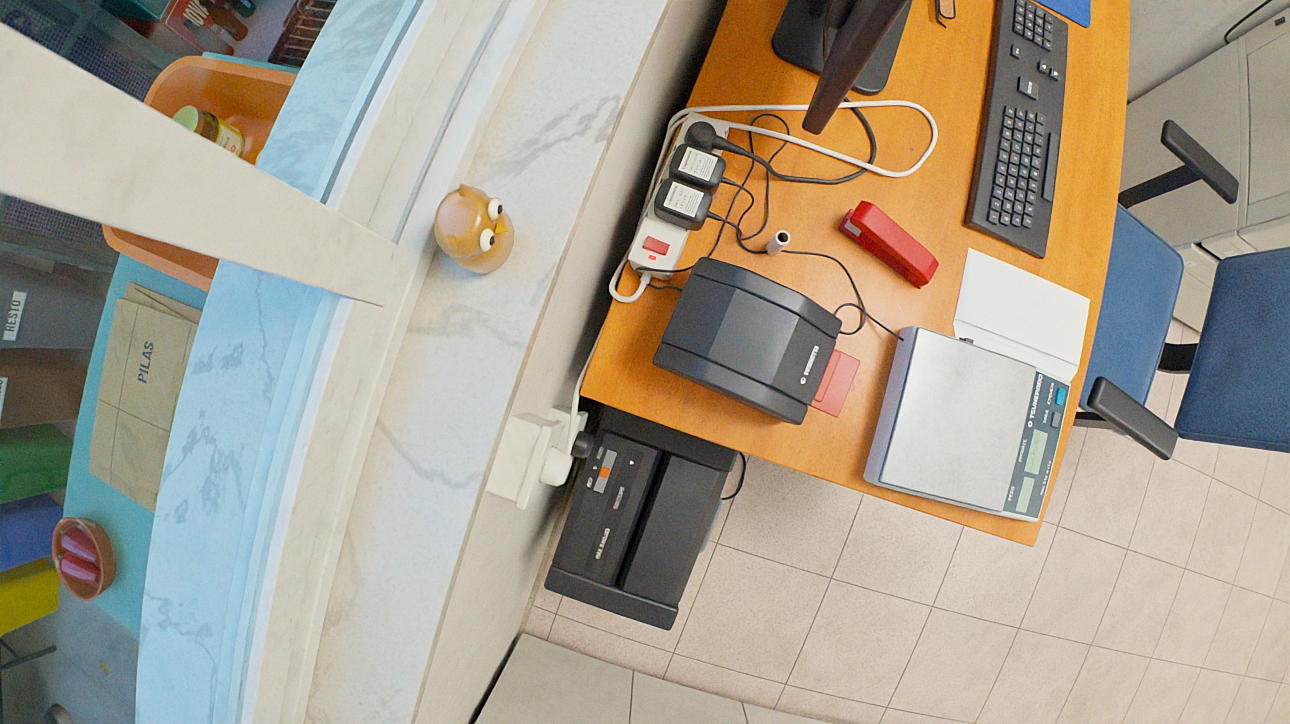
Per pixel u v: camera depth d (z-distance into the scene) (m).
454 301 0.406
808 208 0.683
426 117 0.389
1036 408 0.635
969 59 0.693
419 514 0.401
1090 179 0.687
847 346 0.677
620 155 0.581
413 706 0.395
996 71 0.671
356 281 0.329
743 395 0.552
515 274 0.407
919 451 0.615
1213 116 0.990
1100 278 0.682
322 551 0.377
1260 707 1.384
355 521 0.400
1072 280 0.682
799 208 0.683
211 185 0.188
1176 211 1.096
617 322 0.677
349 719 0.394
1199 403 0.822
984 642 1.400
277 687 0.353
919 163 0.679
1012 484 0.629
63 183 0.122
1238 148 0.903
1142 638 1.399
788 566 1.409
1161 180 0.892
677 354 0.569
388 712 0.394
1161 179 0.891
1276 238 0.813
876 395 0.675
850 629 1.402
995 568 1.408
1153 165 1.208
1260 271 0.762
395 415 0.403
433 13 0.344
